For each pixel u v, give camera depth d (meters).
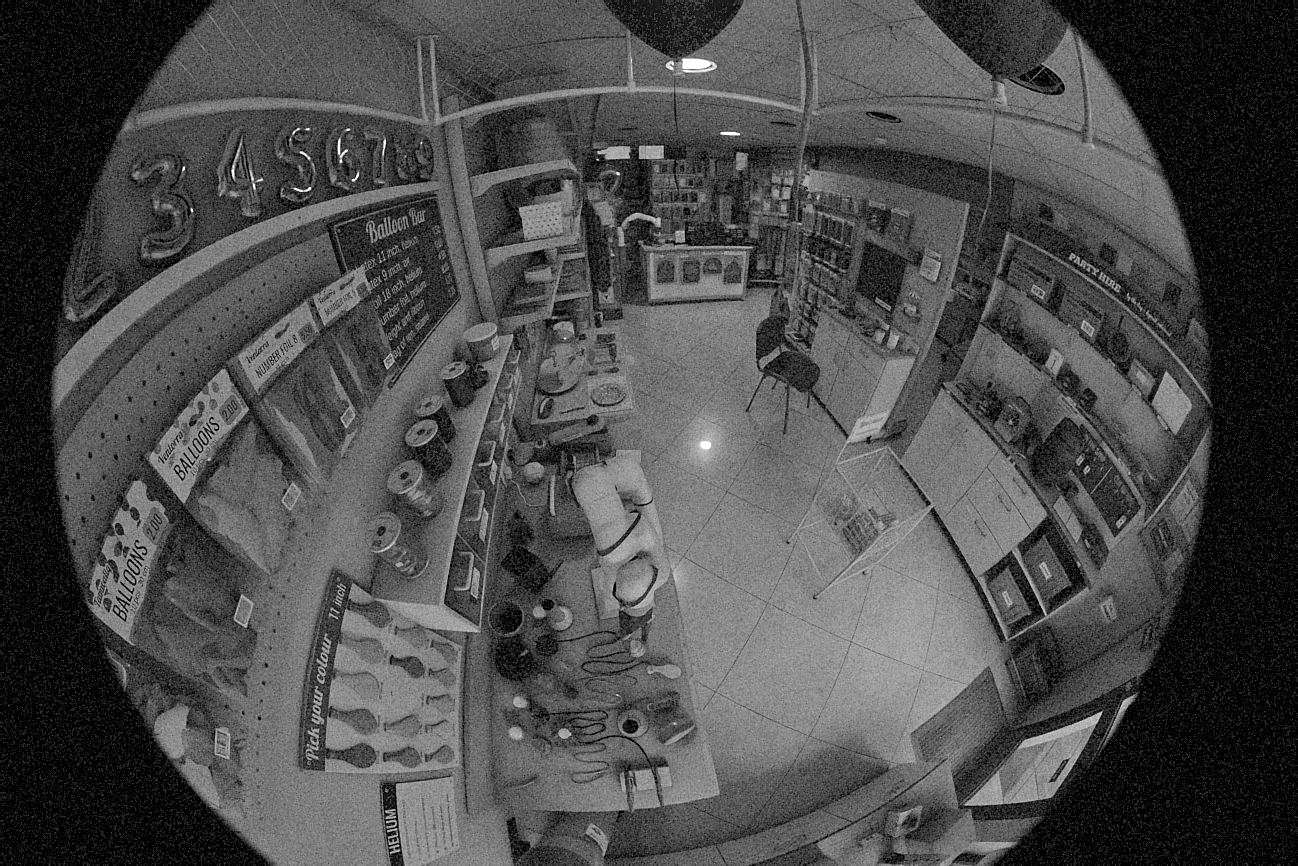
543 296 1.337
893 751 0.688
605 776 0.480
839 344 2.482
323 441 0.301
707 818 0.673
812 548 1.823
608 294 4.280
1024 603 0.767
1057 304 0.761
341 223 0.379
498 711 0.610
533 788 0.435
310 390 0.284
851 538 1.304
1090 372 0.569
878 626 1.319
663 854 0.495
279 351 0.230
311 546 0.288
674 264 4.497
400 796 0.184
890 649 1.183
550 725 0.594
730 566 1.808
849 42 0.439
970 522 1.382
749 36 0.591
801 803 0.634
